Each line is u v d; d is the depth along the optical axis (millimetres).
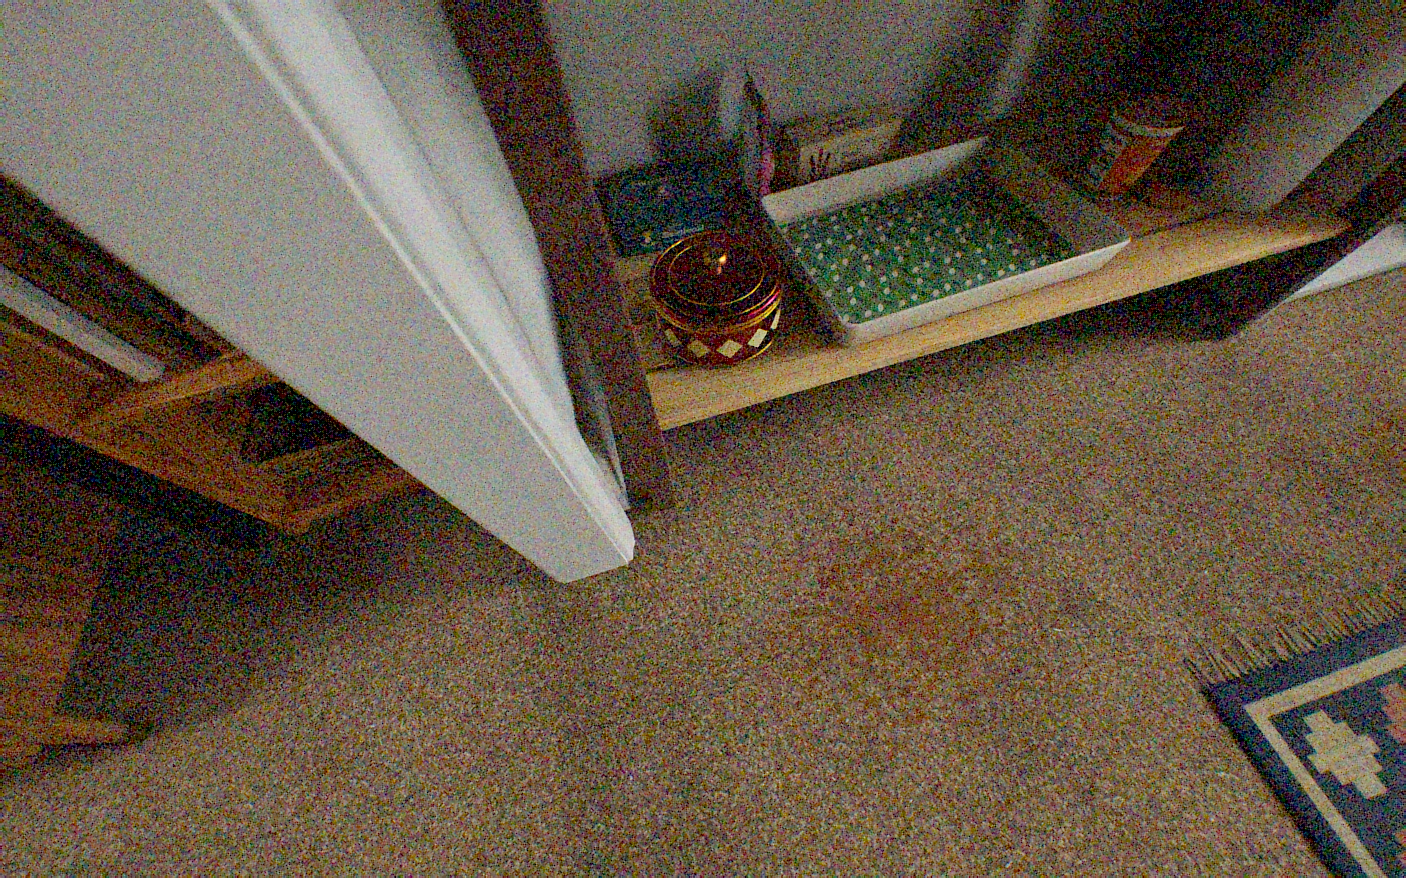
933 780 533
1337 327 802
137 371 492
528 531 507
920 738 554
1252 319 765
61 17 137
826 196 703
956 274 622
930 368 824
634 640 634
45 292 431
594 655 628
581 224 300
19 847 563
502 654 638
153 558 751
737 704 587
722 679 602
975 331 578
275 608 694
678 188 665
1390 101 613
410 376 286
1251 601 599
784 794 537
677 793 545
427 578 700
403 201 220
